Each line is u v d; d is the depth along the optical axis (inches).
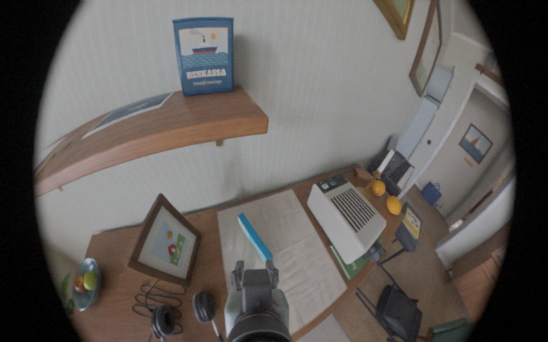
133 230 11.00
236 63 8.38
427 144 41.93
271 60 9.28
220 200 17.39
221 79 6.34
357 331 21.91
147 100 5.74
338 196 14.47
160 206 7.91
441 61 22.20
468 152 31.83
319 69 11.39
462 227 22.93
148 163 9.33
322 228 16.36
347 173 26.12
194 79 5.63
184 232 10.71
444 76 19.53
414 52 14.07
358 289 28.76
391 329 18.40
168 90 7.14
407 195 68.85
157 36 4.59
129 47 3.81
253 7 6.12
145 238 5.95
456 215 40.57
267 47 8.46
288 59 9.72
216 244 13.16
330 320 12.41
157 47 5.01
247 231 12.02
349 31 9.33
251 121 4.27
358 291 28.74
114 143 2.35
